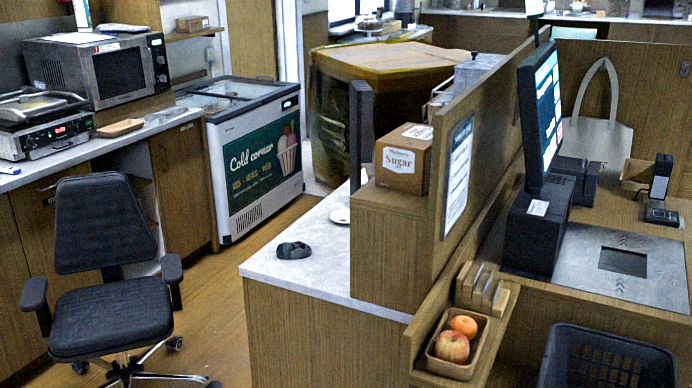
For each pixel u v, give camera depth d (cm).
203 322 283.6
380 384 154.0
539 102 141.9
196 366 254.4
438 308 134.6
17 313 232.7
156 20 298.1
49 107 243.5
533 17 162.9
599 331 145.0
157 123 282.4
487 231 176.9
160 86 298.3
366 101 178.0
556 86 164.7
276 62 515.0
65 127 244.8
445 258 142.3
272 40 504.2
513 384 157.1
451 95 297.8
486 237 176.5
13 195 221.7
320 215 191.3
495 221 186.5
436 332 127.9
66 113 252.1
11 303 229.5
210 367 253.7
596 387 148.3
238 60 530.5
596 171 193.7
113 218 215.6
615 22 650.7
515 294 148.1
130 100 282.0
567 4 725.3
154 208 299.1
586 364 152.7
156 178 290.1
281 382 172.6
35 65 271.0
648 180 232.8
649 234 177.8
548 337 143.0
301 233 179.6
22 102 244.0
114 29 288.9
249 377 247.7
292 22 493.6
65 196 206.8
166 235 304.7
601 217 188.8
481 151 158.4
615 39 657.0
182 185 308.6
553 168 196.4
